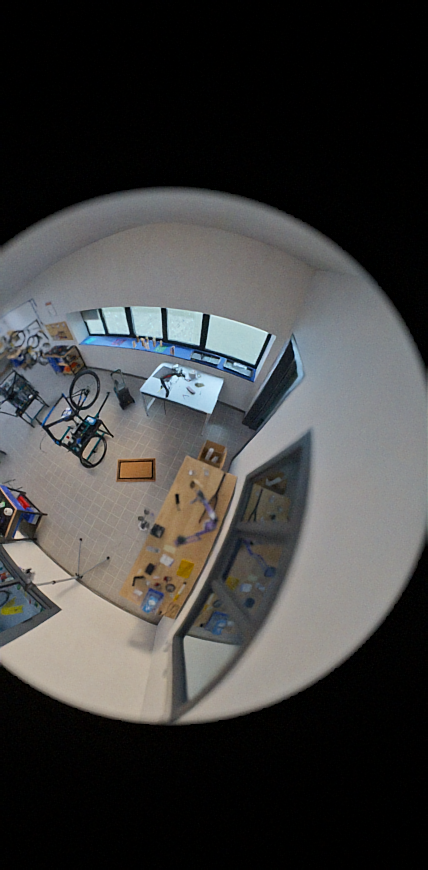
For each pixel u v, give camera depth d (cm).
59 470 293.3
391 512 15.5
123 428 327.7
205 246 86.8
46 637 66.4
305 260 46.1
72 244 67.9
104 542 241.2
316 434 67.8
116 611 176.1
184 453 303.1
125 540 243.6
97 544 239.3
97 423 265.9
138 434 321.1
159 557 159.4
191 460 203.9
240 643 38.6
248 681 17.2
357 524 26.8
